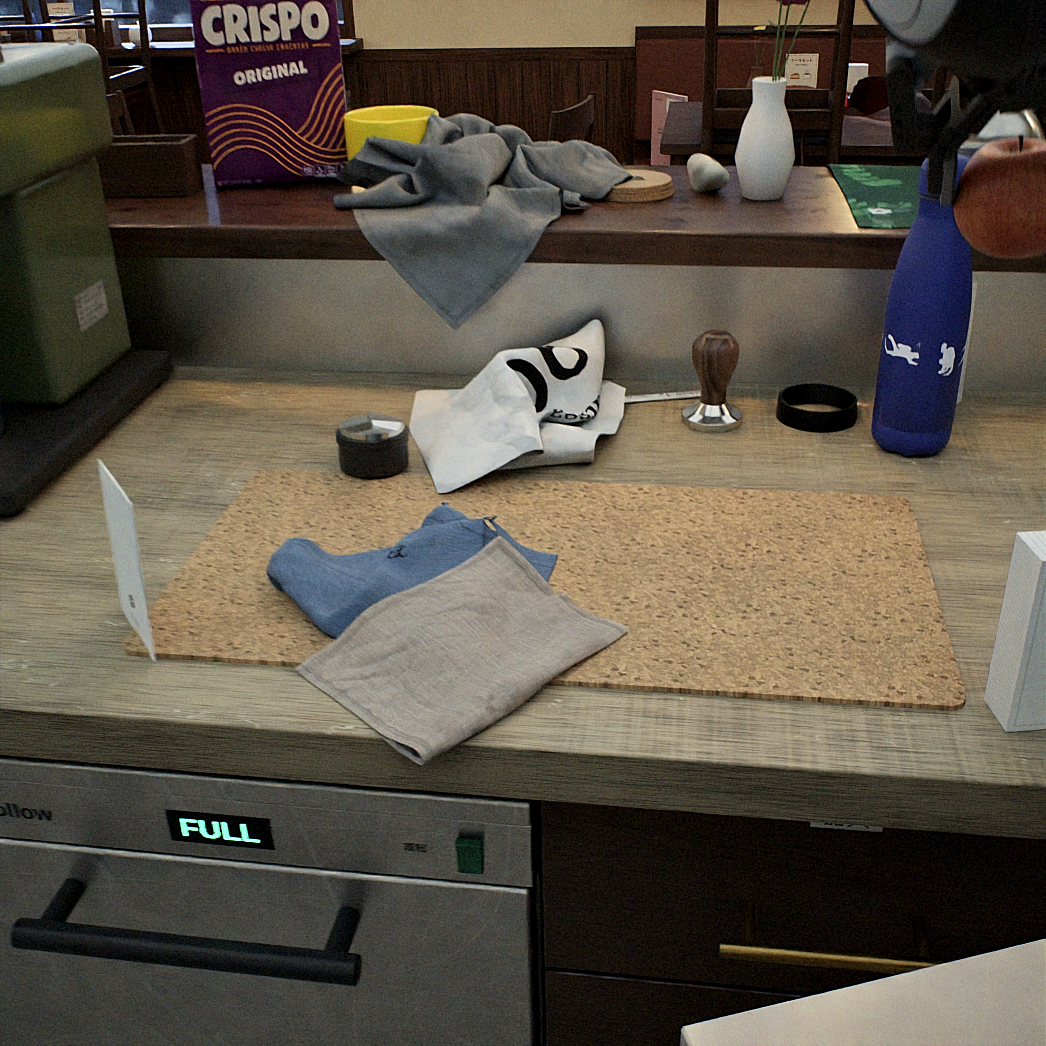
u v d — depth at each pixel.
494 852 0.836
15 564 0.949
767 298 1.202
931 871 0.774
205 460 1.113
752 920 0.796
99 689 0.797
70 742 0.787
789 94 3.474
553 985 0.877
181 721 0.765
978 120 0.568
